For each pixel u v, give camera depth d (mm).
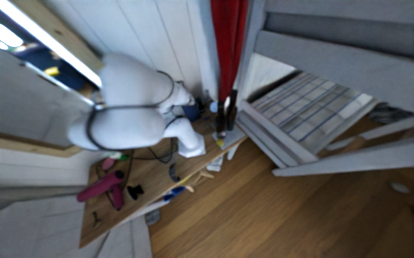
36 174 500
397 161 321
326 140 807
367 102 842
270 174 1073
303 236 810
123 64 135
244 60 638
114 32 313
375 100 930
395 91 271
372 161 371
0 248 371
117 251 678
